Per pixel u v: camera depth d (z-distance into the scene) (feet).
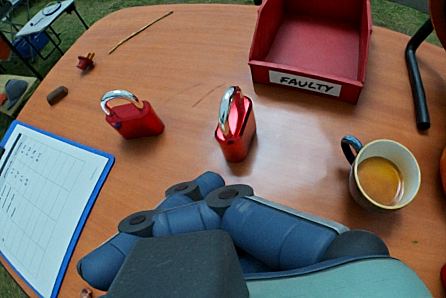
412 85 0.860
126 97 0.823
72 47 1.591
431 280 0.530
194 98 1.066
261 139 0.912
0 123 5.611
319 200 0.766
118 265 0.230
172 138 0.990
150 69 1.224
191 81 1.119
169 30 1.372
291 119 0.927
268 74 0.957
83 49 1.521
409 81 0.901
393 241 0.640
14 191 1.031
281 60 1.063
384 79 0.931
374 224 0.685
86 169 0.990
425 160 0.731
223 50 1.183
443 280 0.502
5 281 3.218
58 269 0.790
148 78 1.192
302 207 0.768
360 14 1.041
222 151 0.837
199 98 1.061
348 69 0.975
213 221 0.277
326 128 0.881
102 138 1.069
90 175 0.970
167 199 0.411
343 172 0.791
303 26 1.159
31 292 0.763
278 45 1.115
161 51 1.281
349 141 0.676
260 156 0.882
